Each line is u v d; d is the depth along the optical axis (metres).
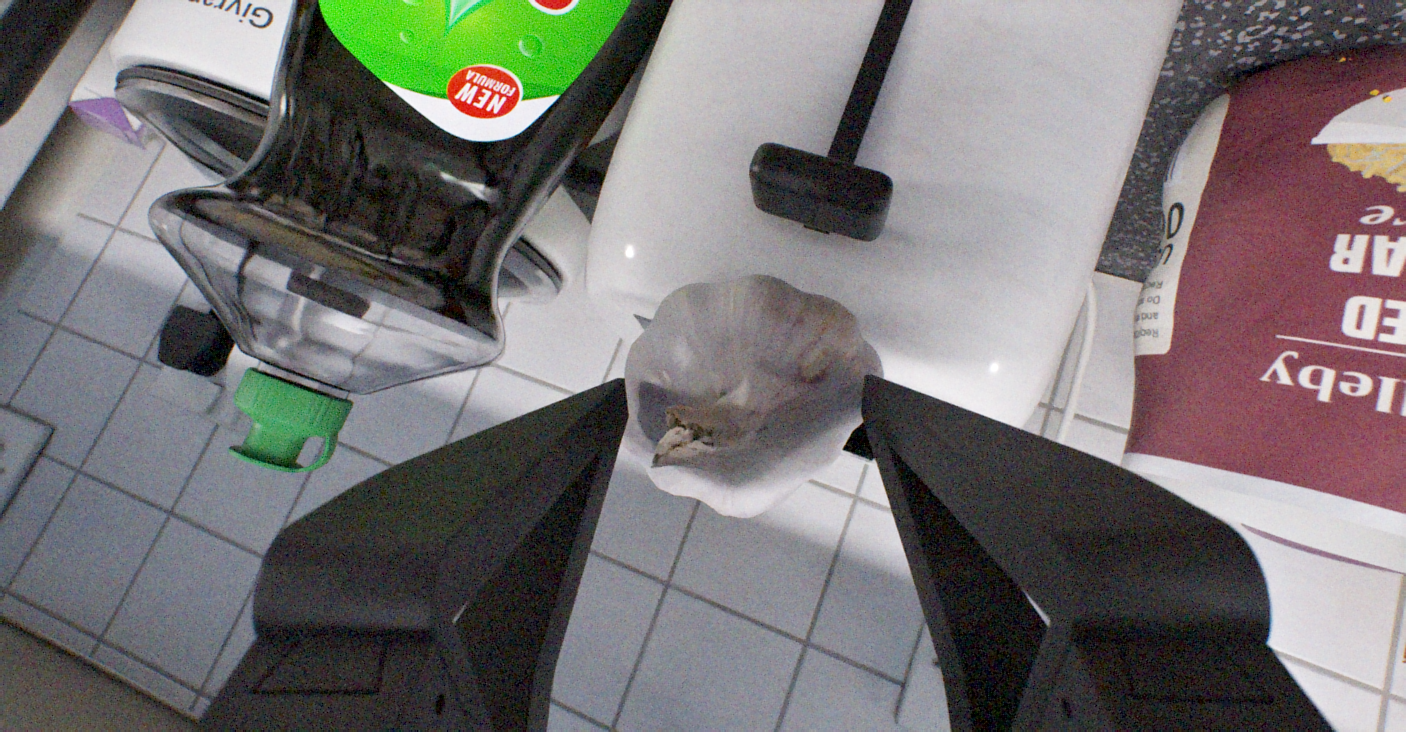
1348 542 0.252
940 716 0.410
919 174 0.181
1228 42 0.265
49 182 0.671
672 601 0.464
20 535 0.568
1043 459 0.092
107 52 0.563
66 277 0.628
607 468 0.135
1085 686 0.067
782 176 0.157
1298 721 0.062
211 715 0.066
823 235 0.183
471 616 0.107
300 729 0.064
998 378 0.180
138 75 0.272
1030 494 0.082
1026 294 0.178
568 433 0.111
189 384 0.564
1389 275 0.217
